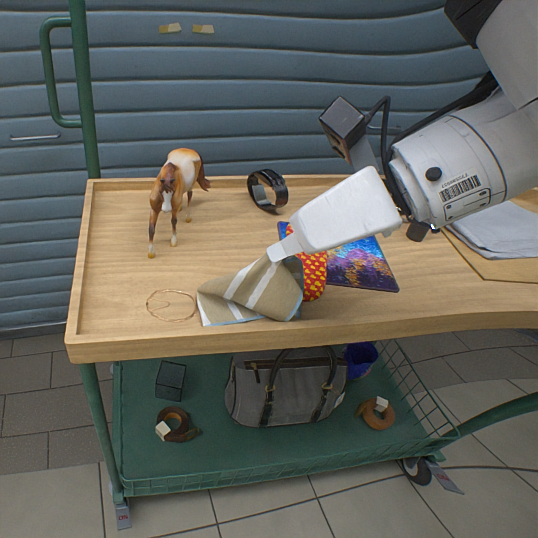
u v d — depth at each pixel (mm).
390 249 566
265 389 863
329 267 522
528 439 1131
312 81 926
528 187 264
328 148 1069
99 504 936
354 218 254
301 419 930
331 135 304
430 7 863
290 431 956
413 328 441
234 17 783
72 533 878
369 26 848
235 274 408
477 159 253
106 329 424
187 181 502
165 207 429
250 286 415
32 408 1142
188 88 875
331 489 978
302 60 876
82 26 500
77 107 854
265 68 875
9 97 804
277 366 821
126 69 818
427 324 439
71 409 1146
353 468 1023
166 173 412
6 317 1280
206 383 1060
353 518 923
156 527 899
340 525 910
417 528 923
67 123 599
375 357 1017
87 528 889
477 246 557
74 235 1101
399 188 329
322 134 1041
